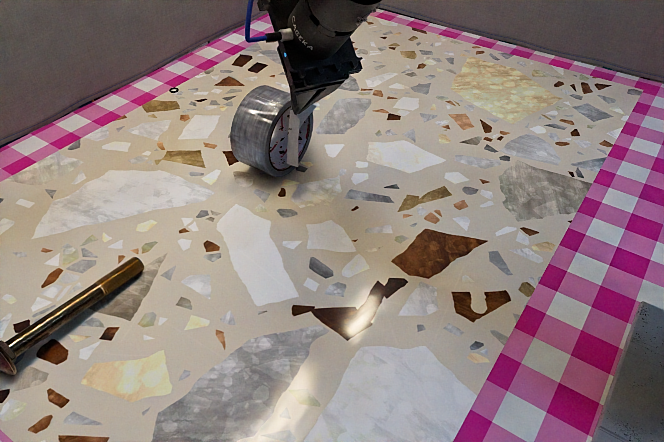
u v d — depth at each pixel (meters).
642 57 0.927
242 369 0.516
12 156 0.760
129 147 0.778
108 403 0.490
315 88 0.554
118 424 0.475
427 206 0.690
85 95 0.860
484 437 0.470
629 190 0.718
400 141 0.795
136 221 0.665
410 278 0.601
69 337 0.541
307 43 0.516
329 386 0.503
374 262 0.618
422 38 1.050
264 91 0.685
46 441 0.464
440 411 0.487
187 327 0.550
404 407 0.489
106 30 0.841
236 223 0.664
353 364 0.521
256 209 0.683
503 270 0.611
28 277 0.598
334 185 0.719
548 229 0.661
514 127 0.825
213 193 0.705
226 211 0.680
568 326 0.557
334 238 0.646
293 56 0.529
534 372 0.517
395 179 0.730
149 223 0.662
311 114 0.728
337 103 0.872
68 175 0.729
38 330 0.516
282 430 0.472
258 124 0.662
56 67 0.801
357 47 1.019
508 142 0.796
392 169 0.746
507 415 0.485
